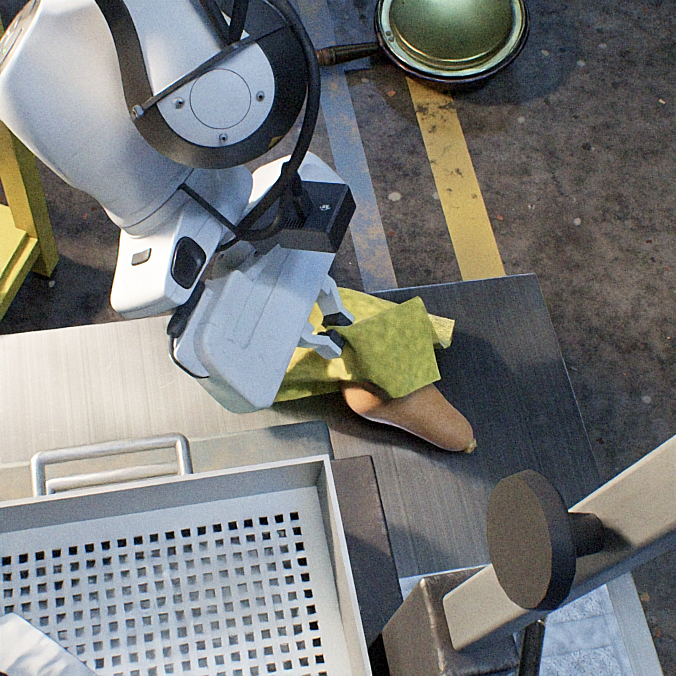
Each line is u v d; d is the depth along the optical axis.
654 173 1.981
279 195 0.628
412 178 1.913
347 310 0.790
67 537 0.576
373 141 1.943
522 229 1.888
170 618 0.562
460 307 0.913
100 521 0.583
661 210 1.943
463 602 0.412
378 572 0.644
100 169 0.639
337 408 0.856
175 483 0.555
